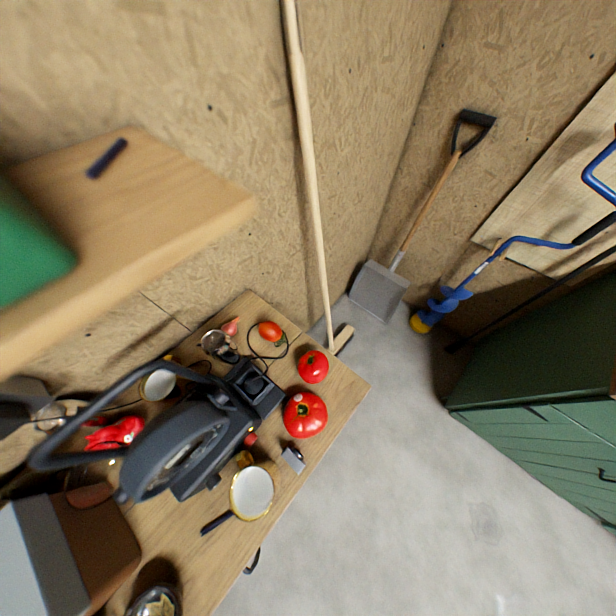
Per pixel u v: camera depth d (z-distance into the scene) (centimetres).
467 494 111.4
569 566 99.1
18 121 22.3
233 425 41.8
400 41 57.0
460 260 115.8
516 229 89.2
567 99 62.2
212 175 22.8
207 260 51.1
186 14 26.7
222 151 39.3
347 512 107.6
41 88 22.2
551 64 60.1
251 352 58.8
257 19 32.1
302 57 36.7
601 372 58.6
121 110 27.2
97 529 36.6
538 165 73.2
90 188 21.5
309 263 93.4
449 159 86.1
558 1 53.7
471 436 124.3
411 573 97.6
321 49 42.1
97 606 32.8
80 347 40.6
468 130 79.8
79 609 28.0
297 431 45.1
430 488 112.5
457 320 146.0
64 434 23.7
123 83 26.1
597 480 78.4
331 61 45.3
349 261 134.5
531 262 93.7
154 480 29.0
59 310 14.7
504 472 116.1
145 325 48.6
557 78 60.9
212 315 64.4
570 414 66.0
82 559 32.0
